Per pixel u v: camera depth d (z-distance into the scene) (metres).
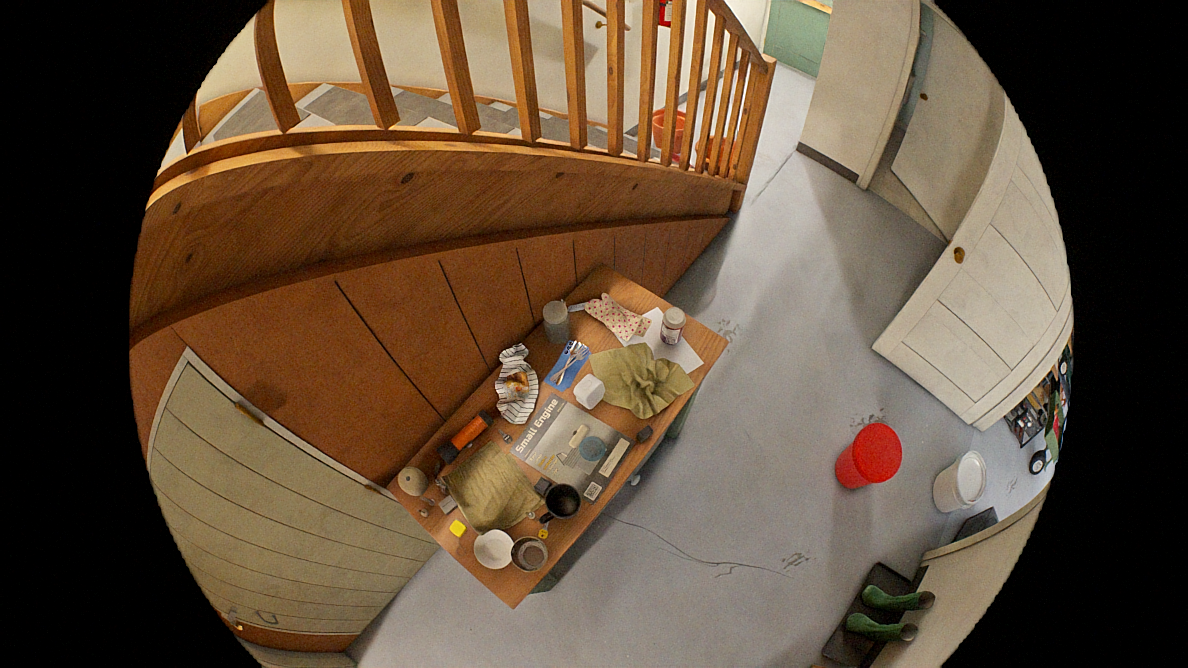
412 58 1.422
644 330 1.394
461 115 0.757
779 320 2.356
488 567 1.022
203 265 0.458
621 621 1.619
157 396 0.380
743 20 3.395
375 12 1.116
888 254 2.622
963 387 1.857
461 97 0.719
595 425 1.243
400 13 1.212
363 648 1.465
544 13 1.784
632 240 1.677
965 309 1.589
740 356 2.249
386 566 1.419
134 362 0.286
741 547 1.768
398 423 1.078
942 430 1.969
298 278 0.629
